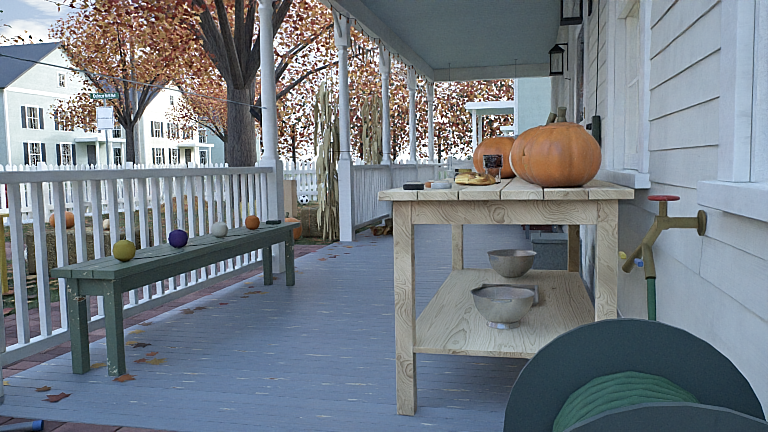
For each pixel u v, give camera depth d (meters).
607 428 0.605
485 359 2.624
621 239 2.663
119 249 2.620
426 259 5.394
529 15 7.972
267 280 4.348
